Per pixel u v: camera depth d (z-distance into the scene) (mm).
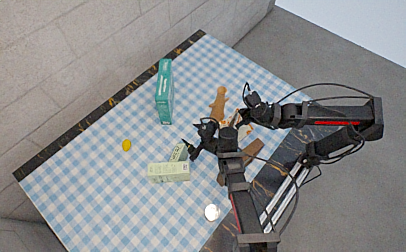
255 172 1050
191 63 1365
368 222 1669
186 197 991
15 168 1130
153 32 1353
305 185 1792
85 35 1012
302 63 2415
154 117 1181
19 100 945
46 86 1005
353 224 1661
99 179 1021
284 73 2343
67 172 1034
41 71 948
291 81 2294
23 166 1045
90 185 1008
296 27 2689
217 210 886
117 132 1135
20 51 840
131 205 970
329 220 1671
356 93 2236
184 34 1623
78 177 1024
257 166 1064
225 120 1155
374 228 1651
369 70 2384
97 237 910
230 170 657
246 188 603
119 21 1113
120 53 1241
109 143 1106
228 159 694
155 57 1510
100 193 992
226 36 2216
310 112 716
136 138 1121
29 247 1228
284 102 1241
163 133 1137
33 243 1292
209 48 1428
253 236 502
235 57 1396
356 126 768
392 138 2005
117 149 1092
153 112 1195
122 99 1233
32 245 1267
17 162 1119
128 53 1289
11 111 945
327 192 1768
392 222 1672
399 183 1813
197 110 1206
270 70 2359
